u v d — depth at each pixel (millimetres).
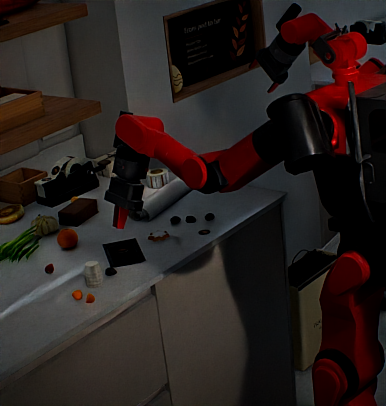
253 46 3599
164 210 2680
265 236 2673
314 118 1873
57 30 3044
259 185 3707
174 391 2435
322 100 1943
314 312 3414
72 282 2289
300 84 3840
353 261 2072
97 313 2121
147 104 3084
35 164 3022
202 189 2040
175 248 2418
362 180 1953
